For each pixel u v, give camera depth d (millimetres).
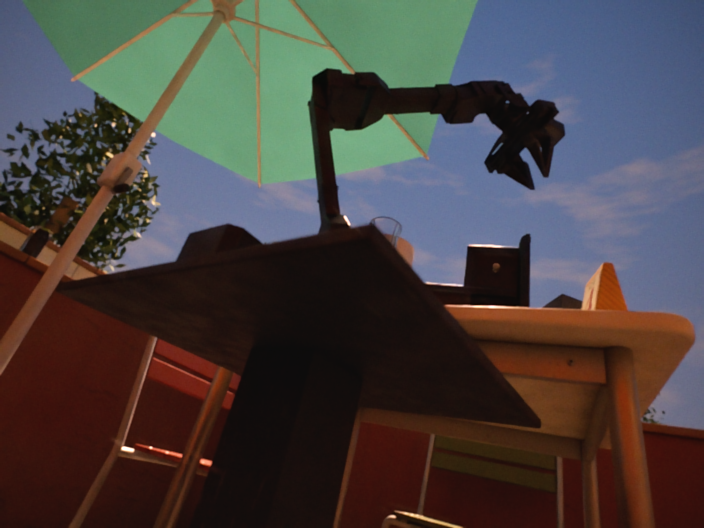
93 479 1586
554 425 973
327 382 431
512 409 453
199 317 419
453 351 334
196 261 309
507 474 1436
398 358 385
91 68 2146
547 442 1061
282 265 266
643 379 604
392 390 506
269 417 407
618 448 475
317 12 1838
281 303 328
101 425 1619
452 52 1554
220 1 1600
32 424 1412
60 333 1498
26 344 1404
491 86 750
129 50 2093
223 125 2345
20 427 1381
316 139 618
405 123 2019
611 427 493
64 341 1510
